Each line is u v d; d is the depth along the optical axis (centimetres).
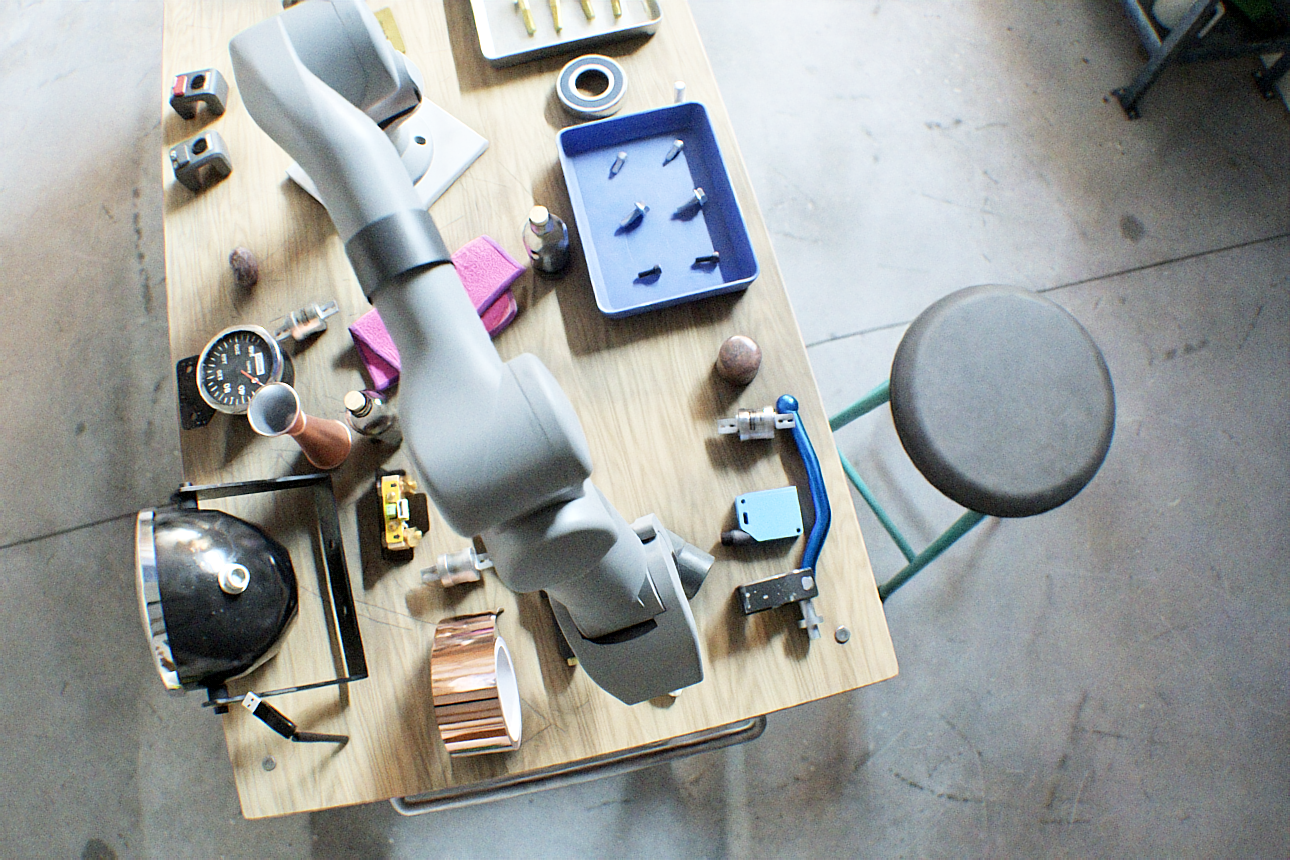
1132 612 149.4
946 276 165.9
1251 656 146.0
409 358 37.9
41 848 143.9
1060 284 164.9
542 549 42.7
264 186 85.6
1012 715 146.1
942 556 153.4
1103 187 169.9
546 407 37.4
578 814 144.9
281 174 85.8
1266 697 143.9
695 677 61.1
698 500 76.7
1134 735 143.9
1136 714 144.8
